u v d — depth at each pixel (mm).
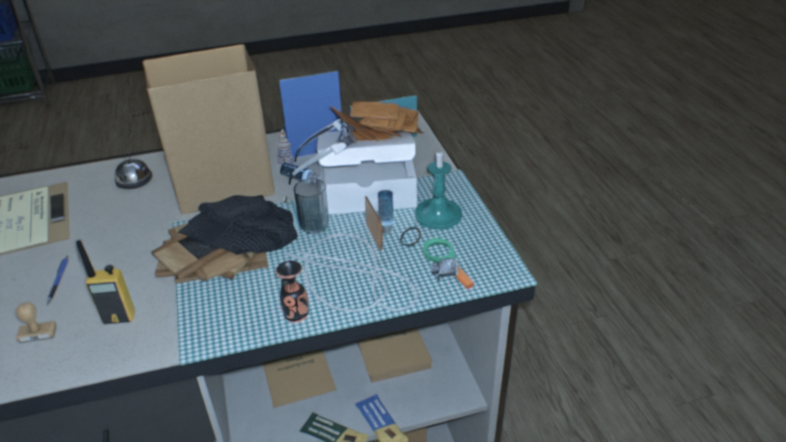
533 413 2132
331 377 1607
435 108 3709
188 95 1307
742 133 3444
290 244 1371
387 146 1376
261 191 1495
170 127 1333
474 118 3614
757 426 2073
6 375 1118
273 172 1582
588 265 2675
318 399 1559
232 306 1235
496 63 4144
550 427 2089
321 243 1372
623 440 2047
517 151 3347
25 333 1169
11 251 1368
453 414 1520
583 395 2182
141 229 1422
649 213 2931
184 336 1178
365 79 4006
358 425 1502
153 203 1495
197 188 1434
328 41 4402
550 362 2292
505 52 4269
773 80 3905
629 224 2874
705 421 2092
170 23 4055
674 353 2311
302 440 1474
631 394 2180
